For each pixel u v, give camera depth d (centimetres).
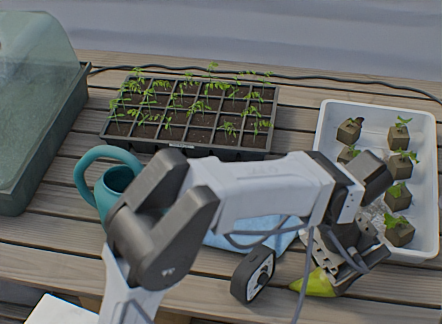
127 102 125.9
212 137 115.7
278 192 65.2
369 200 78.3
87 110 131.4
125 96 127.5
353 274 83.4
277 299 94.4
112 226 61.1
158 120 121.2
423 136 119.3
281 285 97.1
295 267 98.7
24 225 108.0
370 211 106.1
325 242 83.4
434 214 99.0
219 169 61.4
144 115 122.5
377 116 121.2
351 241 82.2
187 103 124.7
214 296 95.4
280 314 92.4
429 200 103.6
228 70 138.6
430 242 96.5
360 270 77.0
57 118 116.3
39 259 102.2
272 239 100.3
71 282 98.5
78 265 101.0
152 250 56.6
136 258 57.7
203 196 55.8
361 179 76.2
